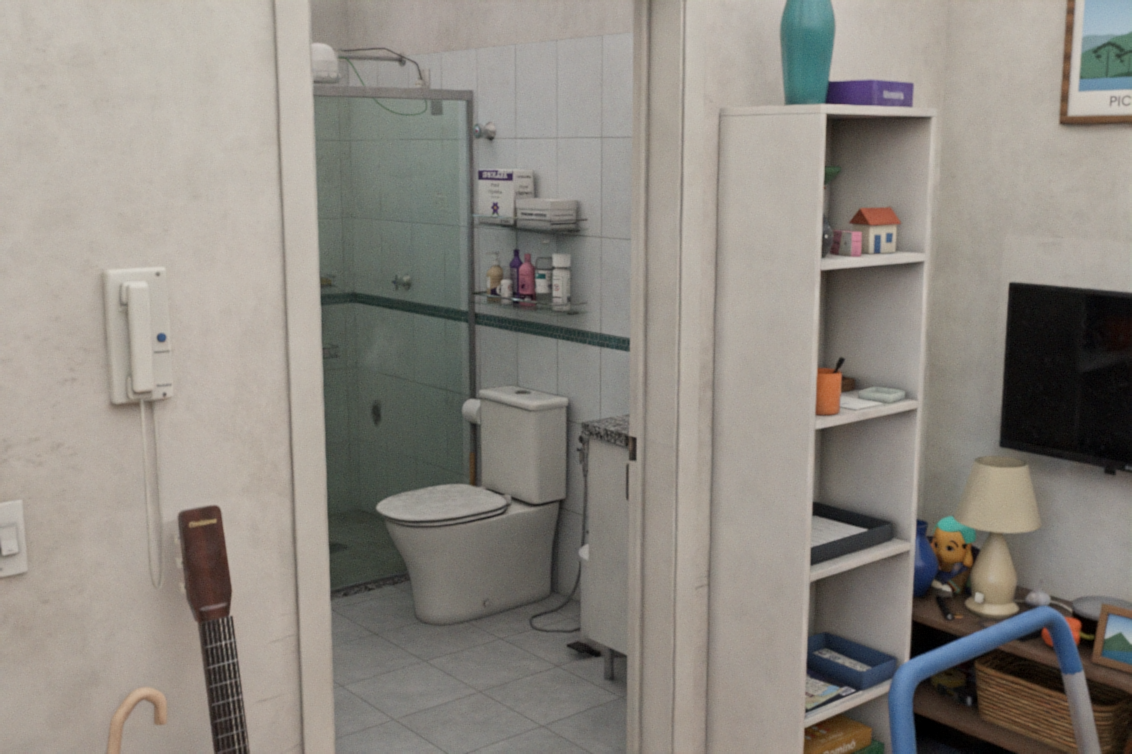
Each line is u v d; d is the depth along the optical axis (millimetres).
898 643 3155
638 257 2966
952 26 3379
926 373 3546
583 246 4632
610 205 4494
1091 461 3110
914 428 3047
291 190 2232
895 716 1465
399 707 3963
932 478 3587
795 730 2918
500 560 4711
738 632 3025
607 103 4447
